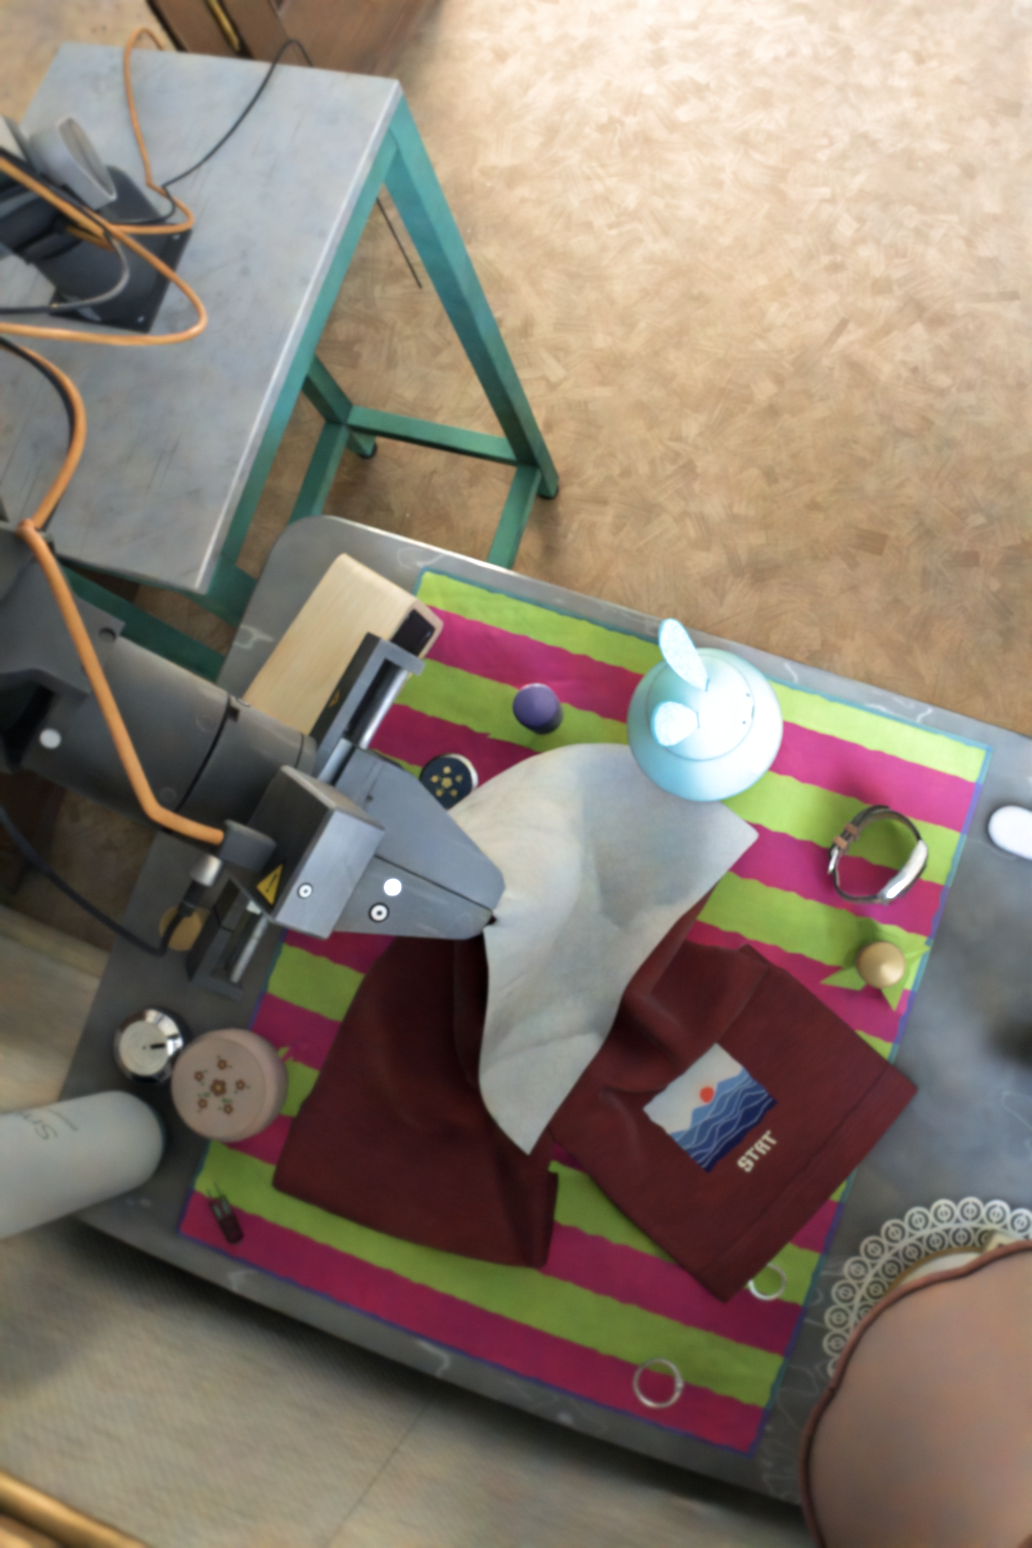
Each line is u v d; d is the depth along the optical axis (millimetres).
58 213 717
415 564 785
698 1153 692
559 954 696
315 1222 701
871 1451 449
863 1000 715
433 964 727
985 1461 399
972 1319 468
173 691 416
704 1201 690
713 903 731
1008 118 1802
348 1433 608
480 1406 700
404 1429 636
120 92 879
